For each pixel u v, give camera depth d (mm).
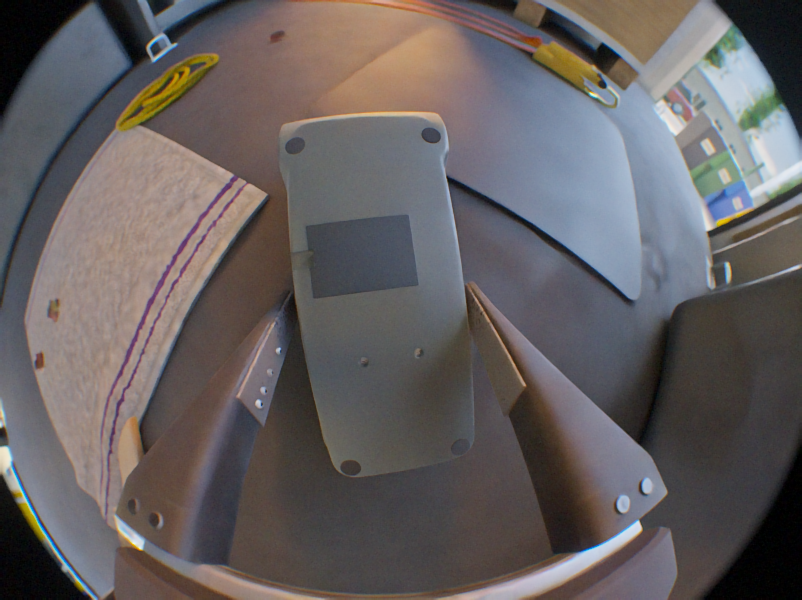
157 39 159
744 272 131
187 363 114
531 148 173
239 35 206
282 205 142
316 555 95
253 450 109
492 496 116
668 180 240
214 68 178
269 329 79
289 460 111
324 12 234
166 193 131
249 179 144
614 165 195
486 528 109
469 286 102
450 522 110
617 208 176
